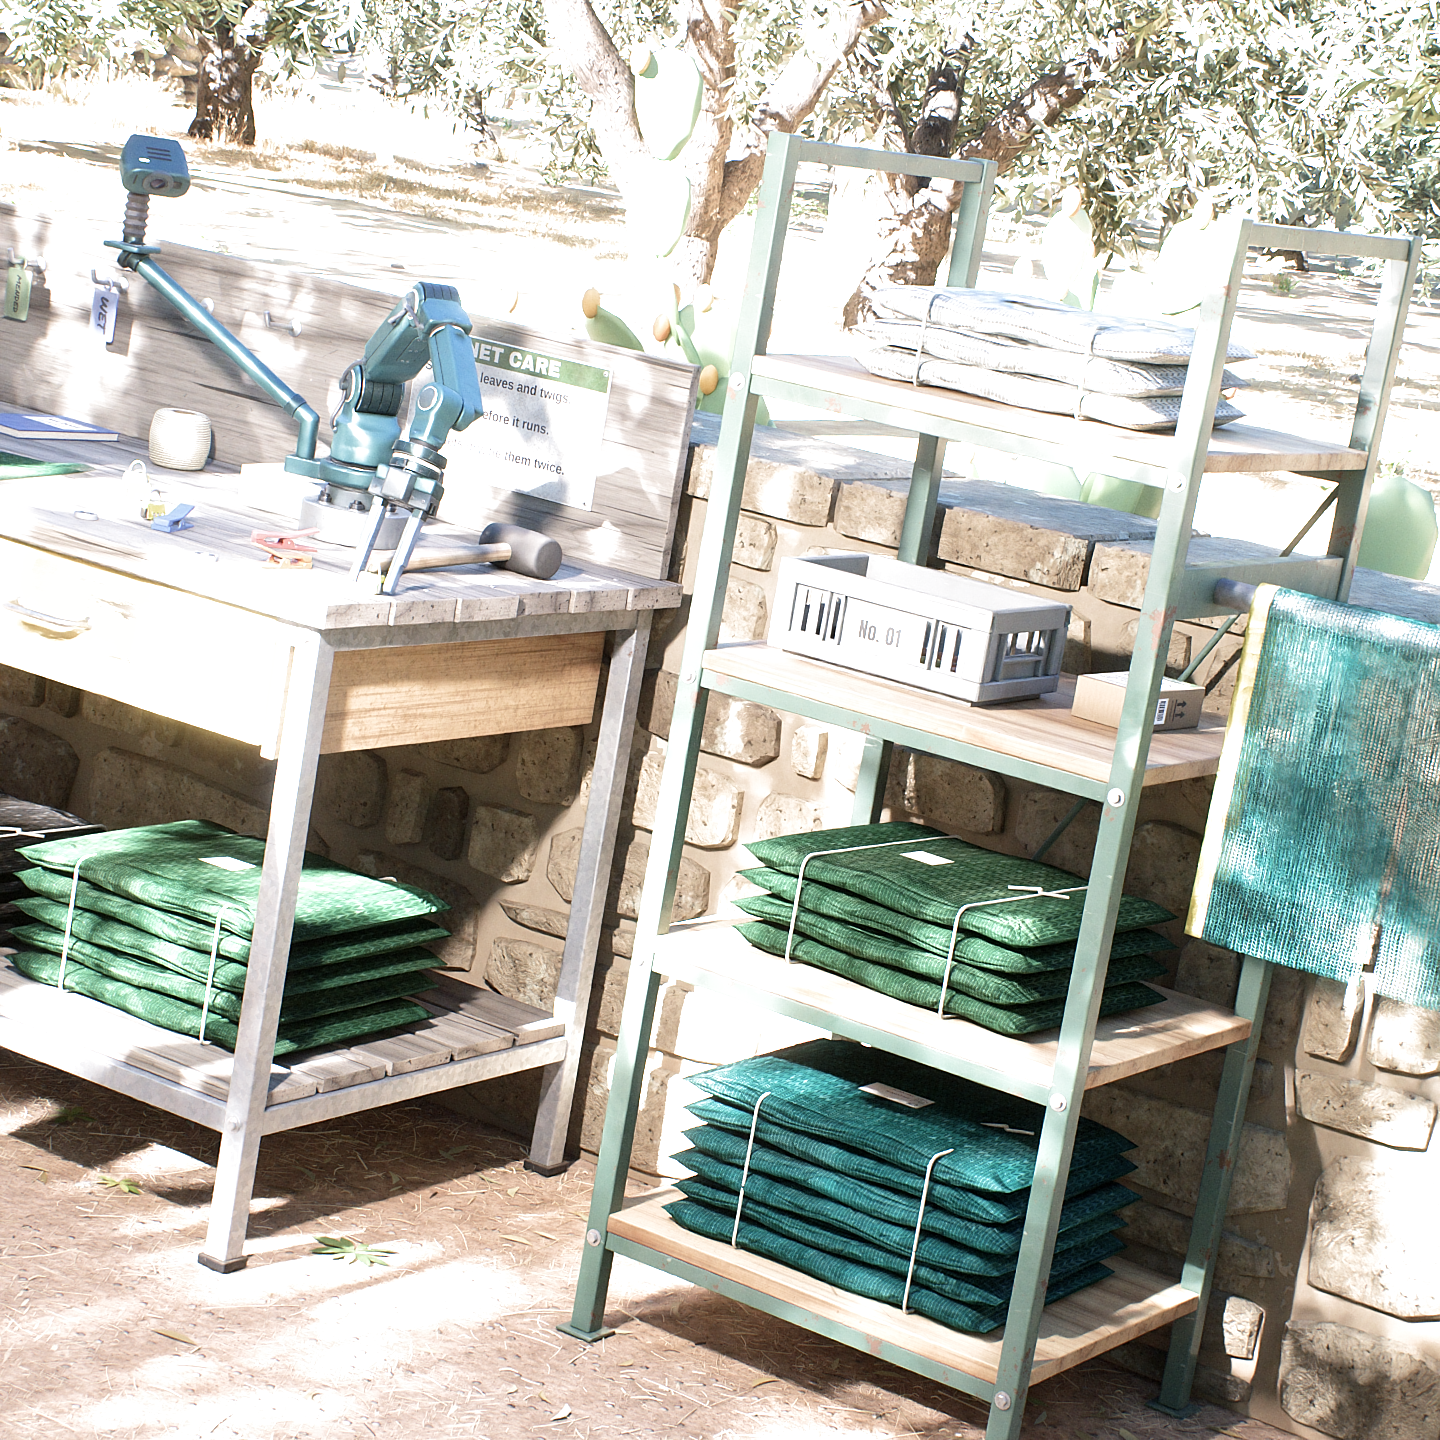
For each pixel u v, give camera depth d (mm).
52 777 5598
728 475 4230
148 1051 4529
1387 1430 4434
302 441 4818
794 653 4319
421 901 4764
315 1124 5067
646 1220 4402
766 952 4346
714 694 4914
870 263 21014
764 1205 4335
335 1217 4701
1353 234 4105
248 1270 4470
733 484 4232
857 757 4785
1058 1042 4164
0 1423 3905
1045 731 4116
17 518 4524
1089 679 4229
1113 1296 4422
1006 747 4050
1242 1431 4503
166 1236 4537
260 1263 4500
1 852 4857
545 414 4958
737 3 13380
